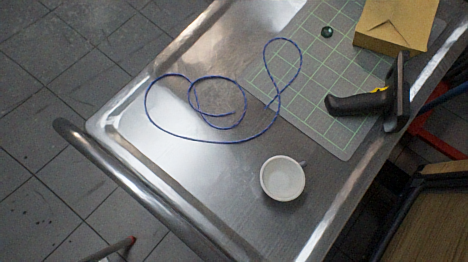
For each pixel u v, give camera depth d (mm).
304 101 683
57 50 1567
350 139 659
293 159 640
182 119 654
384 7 701
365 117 679
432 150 1511
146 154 624
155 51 1602
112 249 1139
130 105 658
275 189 610
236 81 693
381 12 696
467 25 769
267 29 745
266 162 572
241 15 754
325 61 721
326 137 657
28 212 1311
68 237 1287
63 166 1379
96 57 1568
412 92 707
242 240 580
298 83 697
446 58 737
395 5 703
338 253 1328
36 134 1420
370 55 733
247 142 646
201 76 692
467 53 1436
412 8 704
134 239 1277
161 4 1701
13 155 1384
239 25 744
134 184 472
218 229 579
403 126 613
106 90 1512
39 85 1499
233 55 715
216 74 696
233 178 619
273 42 730
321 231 592
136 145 629
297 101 682
